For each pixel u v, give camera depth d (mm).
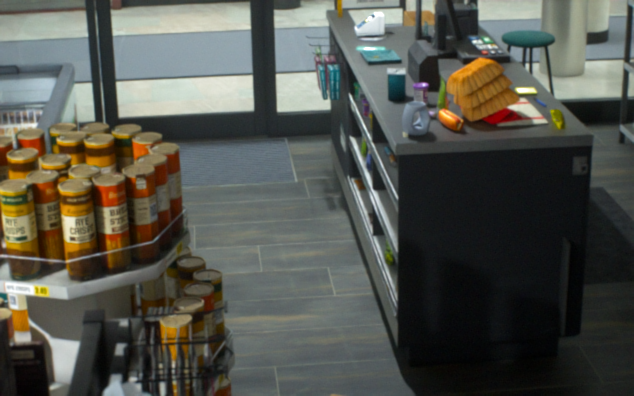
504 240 4481
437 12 5448
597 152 7020
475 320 4588
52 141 3217
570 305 4607
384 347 4819
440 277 4509
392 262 4933
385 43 5714
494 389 4487
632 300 5167
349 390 4505
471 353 4672
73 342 3090
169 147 3059
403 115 4361
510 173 4388
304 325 5015
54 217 2882
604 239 5794
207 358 1800
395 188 4573
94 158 3114
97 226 2873
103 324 1831
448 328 4589
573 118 4541
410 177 4355
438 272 4501
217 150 7177
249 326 5016
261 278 5463
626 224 5967
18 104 5182
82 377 1660
